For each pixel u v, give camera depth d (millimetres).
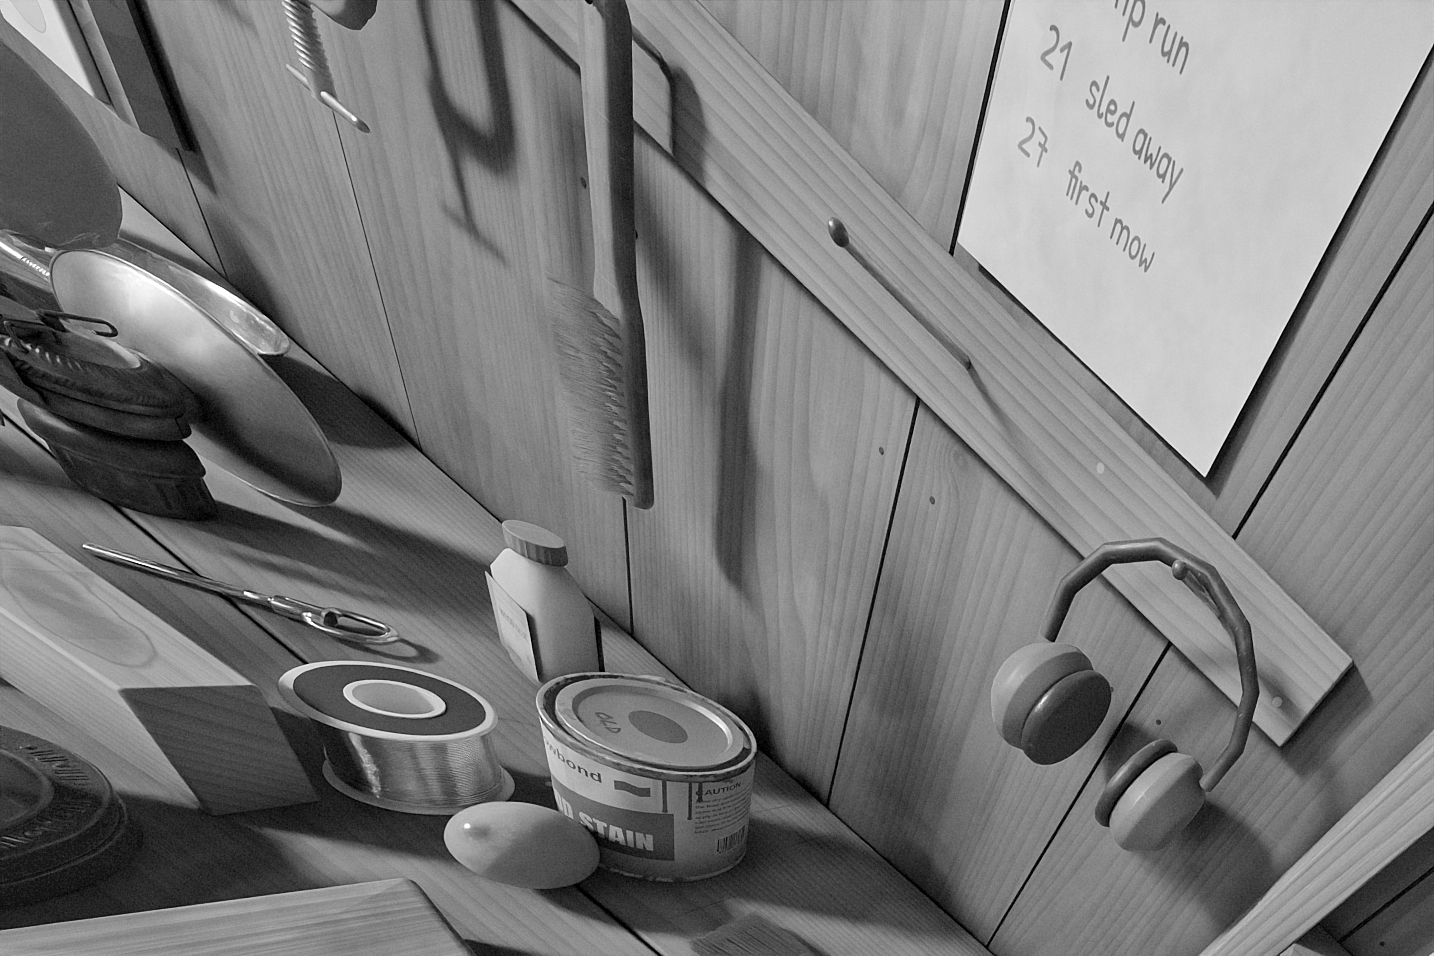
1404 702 330
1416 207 237
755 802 507
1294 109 234
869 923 503
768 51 289
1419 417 268
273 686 341
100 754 281
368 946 262
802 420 377
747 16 285
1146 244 270
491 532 509
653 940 385
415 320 451
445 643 422
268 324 456
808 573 435
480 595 464
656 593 504
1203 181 253
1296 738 363
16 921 238
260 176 438
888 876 550
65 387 309
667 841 388
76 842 244
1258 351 273
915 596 411
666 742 365
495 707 416
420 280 431
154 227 486
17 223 197
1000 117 265
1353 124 230
